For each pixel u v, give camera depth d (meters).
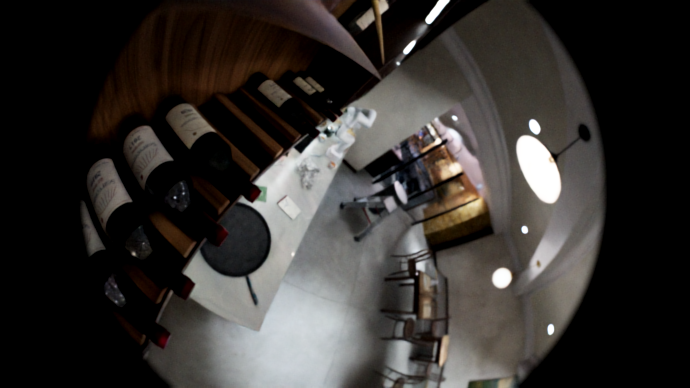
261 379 0.485
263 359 0.660
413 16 0.279
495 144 1.693
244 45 0.193
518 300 1.307
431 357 1.495
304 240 1.698
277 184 0.808
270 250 0.615
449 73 1.374
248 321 0.376
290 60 0.395
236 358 0.518
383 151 2.644
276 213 0.727
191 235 0.146
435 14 0.199
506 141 1.436
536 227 1.068
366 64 0.246
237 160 0.238
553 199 0.200
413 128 2.168
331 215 2.188
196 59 0.121
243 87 0.314
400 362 1.444
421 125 2.085
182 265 0.116
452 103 1.652
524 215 1.504
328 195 2.335
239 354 0.565
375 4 0.065
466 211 3.749
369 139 2.564
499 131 1.462
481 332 1.560
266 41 0.233
